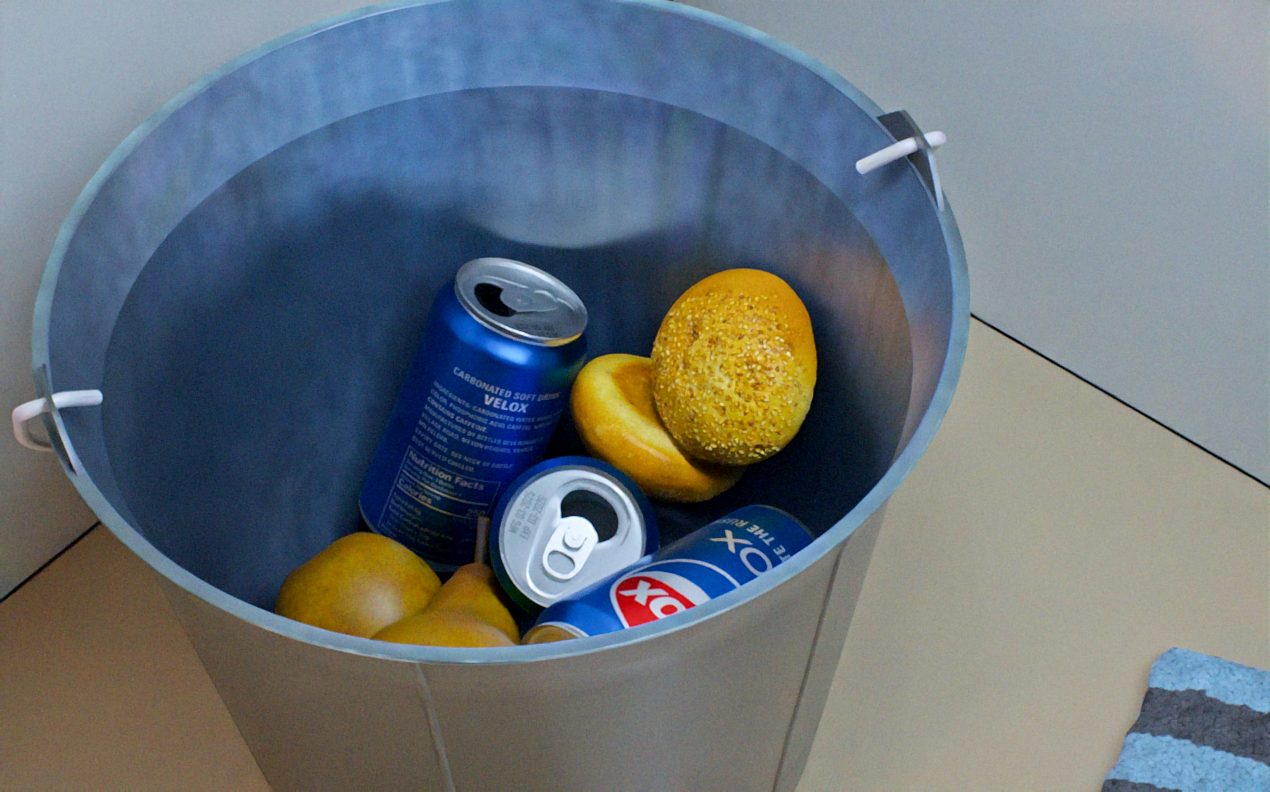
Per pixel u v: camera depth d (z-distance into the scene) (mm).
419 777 993
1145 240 1203
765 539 1074
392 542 1140
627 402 1136
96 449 995
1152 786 1119
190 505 1112
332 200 1136
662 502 1237
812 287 1113
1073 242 1236
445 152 1143
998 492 1244
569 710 948
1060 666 1180
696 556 1060
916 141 1029
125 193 1058
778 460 1175
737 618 935
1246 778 1119
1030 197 1238
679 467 1128
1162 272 1207
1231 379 1217
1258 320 1183
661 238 1157
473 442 1144
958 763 1150
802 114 1084
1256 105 1111
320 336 1165
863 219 1068
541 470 1096
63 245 1027
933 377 983
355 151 1129
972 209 1271
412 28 1112
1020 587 1209
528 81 1127
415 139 1136
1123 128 1172
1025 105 1206
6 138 1089
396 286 1173
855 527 926
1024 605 1202
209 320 1113
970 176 1258
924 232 1029
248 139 1099
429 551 1171
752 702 1003
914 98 1253
